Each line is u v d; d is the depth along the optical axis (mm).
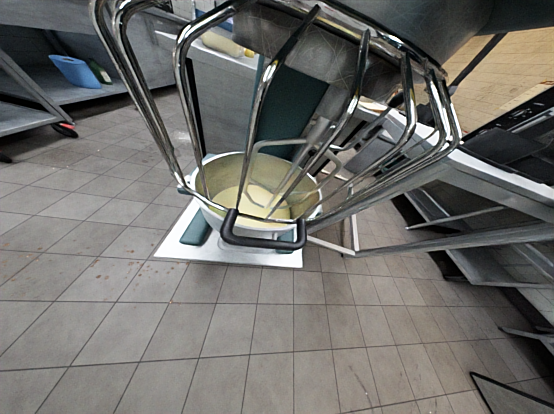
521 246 972
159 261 697
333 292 831
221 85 538
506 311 1100
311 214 327
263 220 169
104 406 423
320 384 573
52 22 892
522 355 896
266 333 630
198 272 712
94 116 1282
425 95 2430
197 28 51
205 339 568
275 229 262
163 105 1787
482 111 1700
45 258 595
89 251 649
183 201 956
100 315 535
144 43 1458
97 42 1301
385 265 1071
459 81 639
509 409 625
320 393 557
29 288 531
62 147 975
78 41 1302
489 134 385
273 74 52
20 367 427
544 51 1409
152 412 437
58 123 953
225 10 54
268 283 767
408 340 771
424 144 352
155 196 923
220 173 428
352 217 1151
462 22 76
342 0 66
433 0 65
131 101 1636
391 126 554
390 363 682
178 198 961
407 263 1147
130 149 1136
